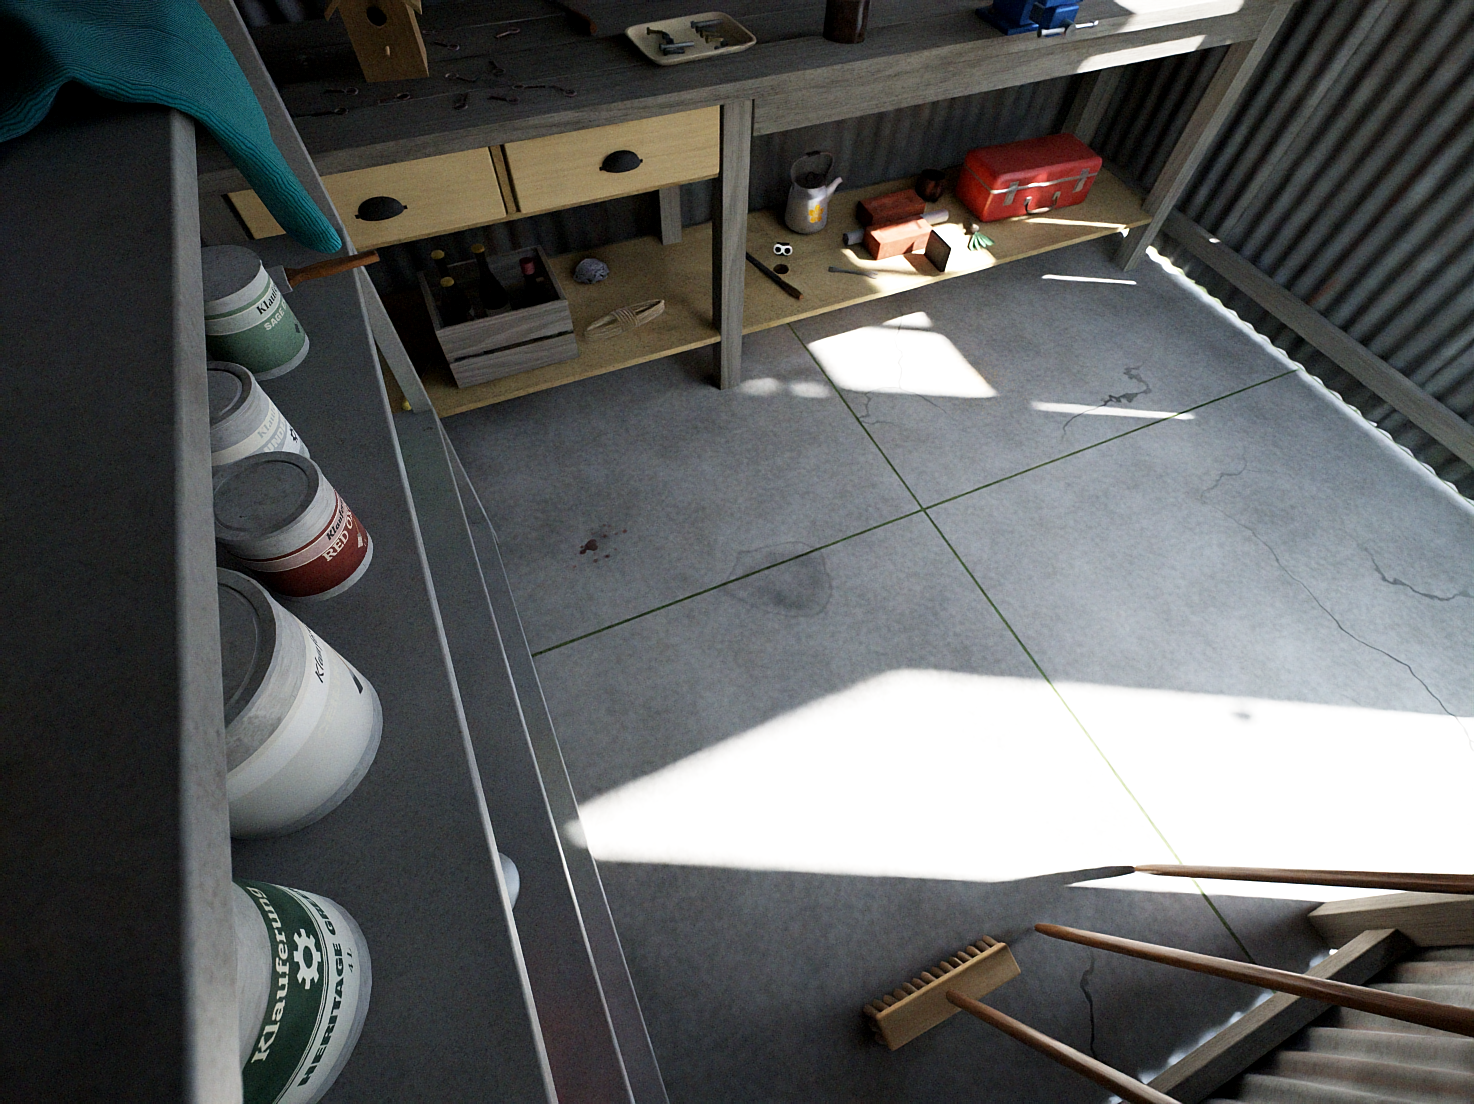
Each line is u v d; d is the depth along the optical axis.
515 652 1.539
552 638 1.688
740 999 1.295
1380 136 1.926
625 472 1.983
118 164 0.422
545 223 2.139
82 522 0.279
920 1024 1.214
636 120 1.410
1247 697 1.669
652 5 1.610
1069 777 1.547
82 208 0.396
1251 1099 1.056
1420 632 1.786
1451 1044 0.914
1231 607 1.807
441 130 1.265
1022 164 2.261
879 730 1.591
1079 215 2.413
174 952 0.199
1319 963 1.256
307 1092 0.463
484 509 1.893
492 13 1.554
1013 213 2.352
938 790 1.521
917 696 1.640
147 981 0.195
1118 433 2.139
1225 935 1.384
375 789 0.606
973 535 1.905
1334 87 1.982
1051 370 2.287
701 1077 1.229
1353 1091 0.942
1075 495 1.996
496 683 1.081
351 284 0.984
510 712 1.056
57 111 0.453
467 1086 0.496
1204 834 1.490
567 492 1.936
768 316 2.053
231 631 0.488
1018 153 2.299
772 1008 1.289
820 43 1.529
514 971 0.536
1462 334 1.903
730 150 1.553
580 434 2.057
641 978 1.308
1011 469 2.042
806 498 1.955
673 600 1.759
